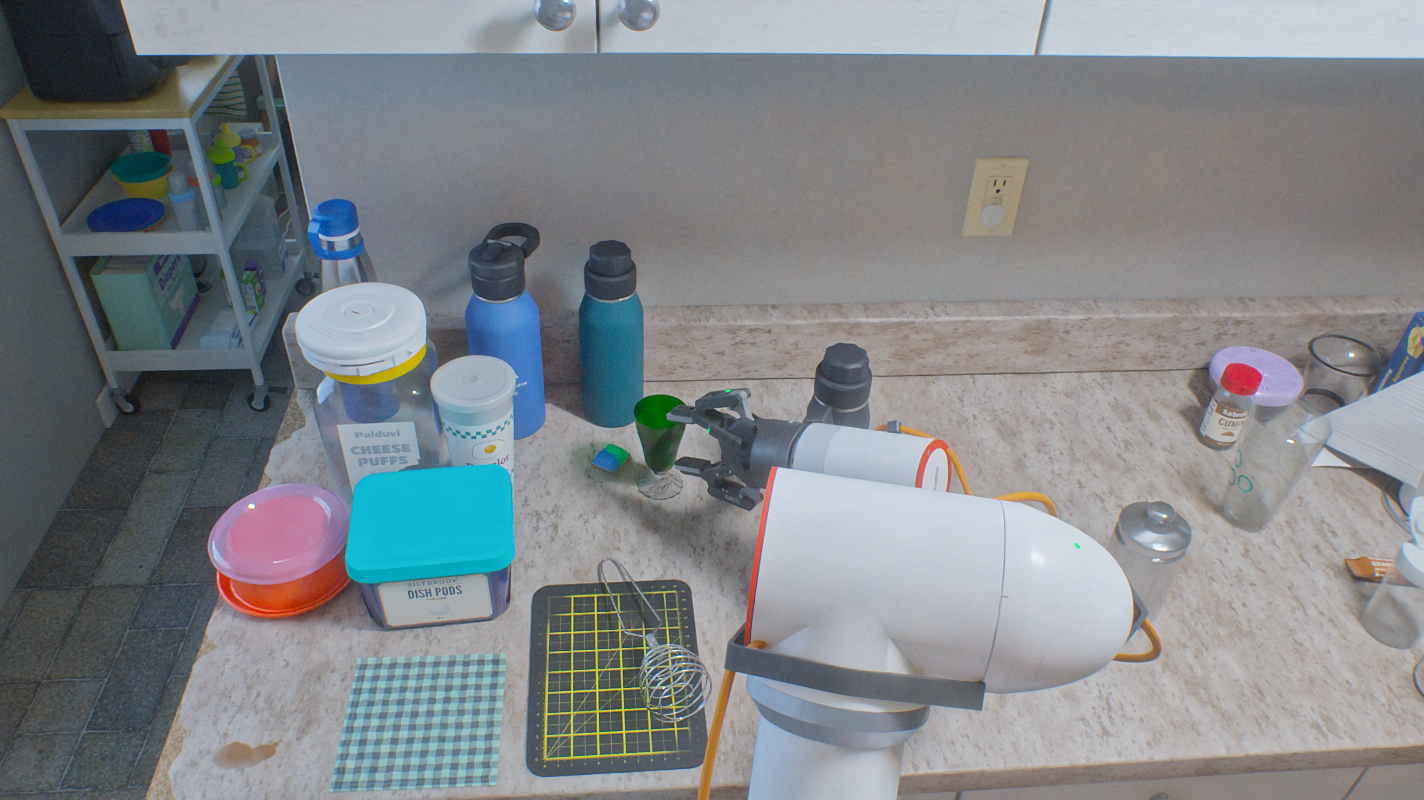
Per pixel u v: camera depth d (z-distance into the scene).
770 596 0.606
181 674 2.162
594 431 1.396
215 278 3.078
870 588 0.598
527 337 1.293
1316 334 1.518
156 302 2.676
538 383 1.351
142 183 2.670
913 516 0.614
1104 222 1.432
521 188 1.338
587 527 1.255
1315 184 1.419
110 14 2.209
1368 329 1.519
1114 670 1.108
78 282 2.563
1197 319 1.485
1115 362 1.522
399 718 1.037
